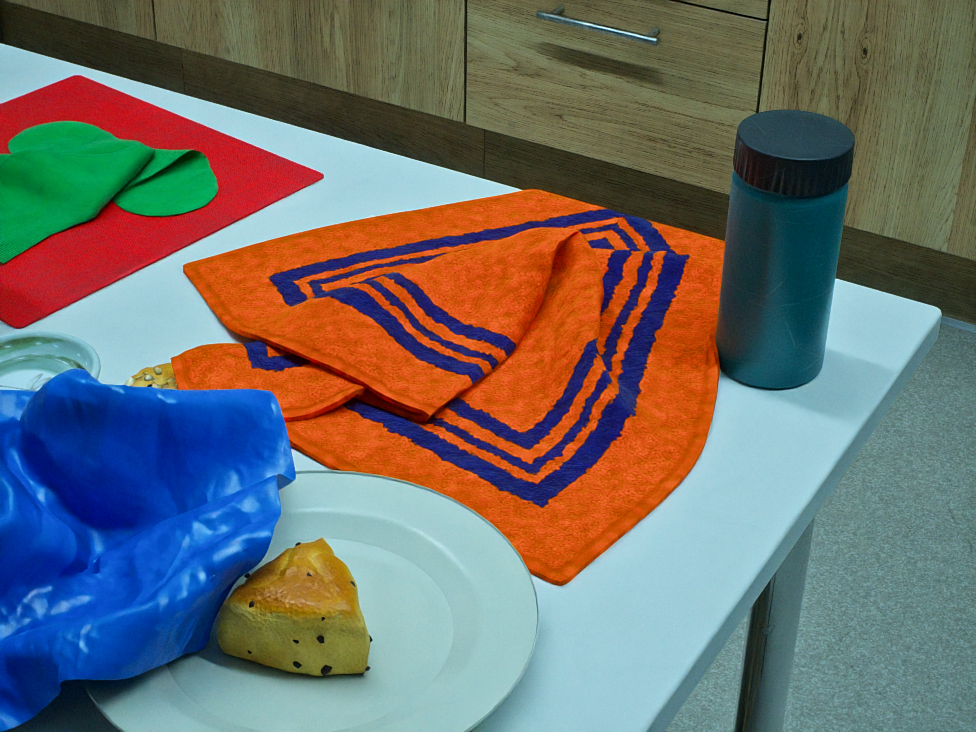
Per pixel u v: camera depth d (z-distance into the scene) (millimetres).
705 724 1860
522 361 1114
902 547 2122
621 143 2641
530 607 888
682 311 1172
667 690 867
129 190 1307
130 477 914
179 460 926
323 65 2875
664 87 2554
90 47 3235
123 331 1146
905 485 2230
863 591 2051
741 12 2430
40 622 869
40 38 3294
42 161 1301
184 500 931
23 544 863
